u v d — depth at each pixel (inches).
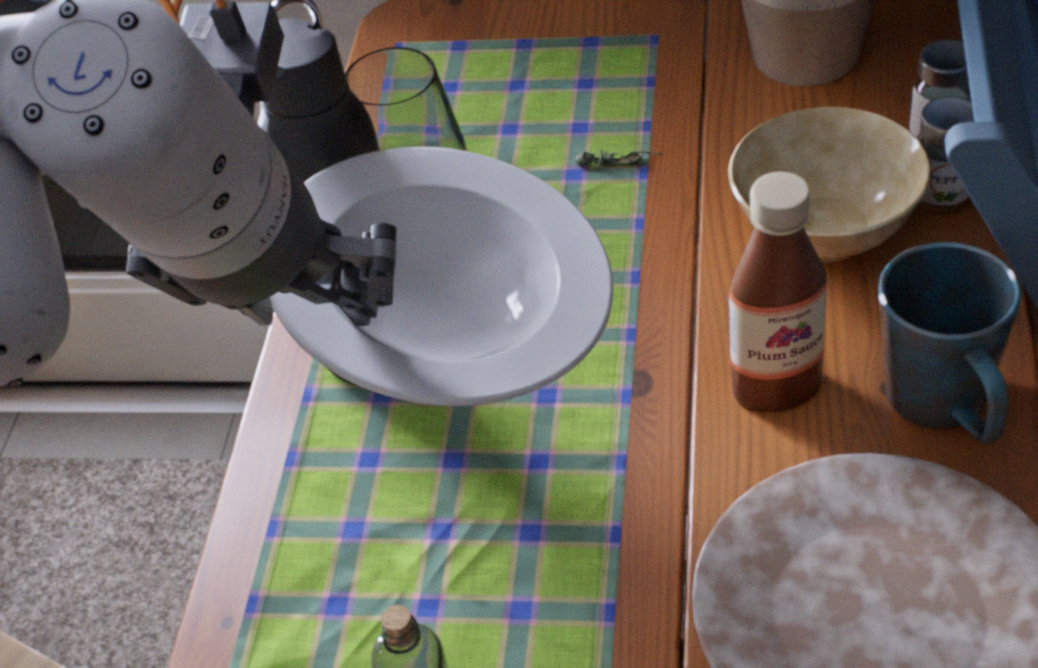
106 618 73.44
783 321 37.17
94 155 22.21
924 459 38.09
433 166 36.20
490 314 34.94
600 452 39.31
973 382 37.14
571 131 48.31
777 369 38.36
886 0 51.16
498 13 53.17
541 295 34.61
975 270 37.90
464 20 53.11
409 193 35.76
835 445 38.68
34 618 73.91
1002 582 34.97
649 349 41.60
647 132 47.88
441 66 51.37
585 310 33.82
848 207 44.17
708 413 39.83
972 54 40.49
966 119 42.13
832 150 44.51
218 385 82.90
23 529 77.73
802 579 35.73
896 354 37.25
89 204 23.90
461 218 36.02
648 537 37.35
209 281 27.11
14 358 22.72
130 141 22.20
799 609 35.19
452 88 50.48
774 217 35.15
